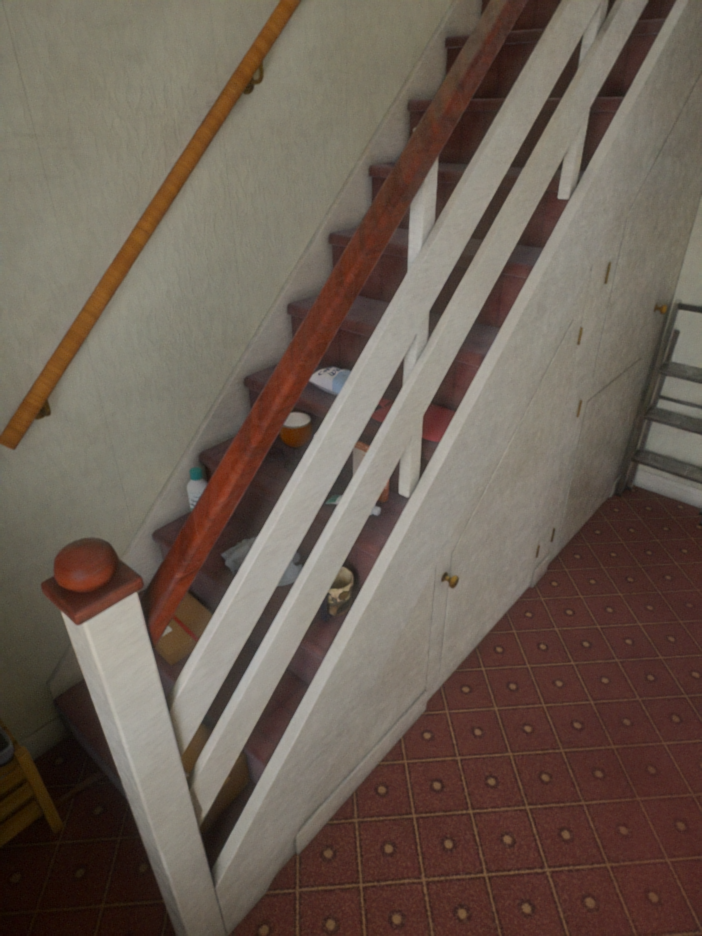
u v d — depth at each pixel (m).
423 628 1.830
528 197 1.438
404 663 1.809
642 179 1.956
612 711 2.053
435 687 2.094
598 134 1.834
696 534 2.883
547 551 2.600
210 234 1.776
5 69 1.266
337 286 1.035
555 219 1.805
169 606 0.967
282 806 1.494
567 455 2.350
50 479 1.653
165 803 1.128
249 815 1.410
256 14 1.652
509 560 2.230
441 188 2.009
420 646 1.861
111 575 0.860
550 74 1.327
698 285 2.692
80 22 1.341
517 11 1.135
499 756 1.915
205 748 1.226
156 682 0.998
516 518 2.129
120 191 1.534
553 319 1.756
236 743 1.276
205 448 2.005
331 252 2.144
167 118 1.562
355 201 2.149
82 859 1.664
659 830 1.717
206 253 1.787
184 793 1.163
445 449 1.535
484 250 1.377
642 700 2.089
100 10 1.363
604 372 2.351
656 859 1.652
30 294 1.453
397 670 1.787
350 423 1.199
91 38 1.368
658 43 1.709
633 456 3.060
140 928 1.523
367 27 1.960
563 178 1.646
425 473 1.536
